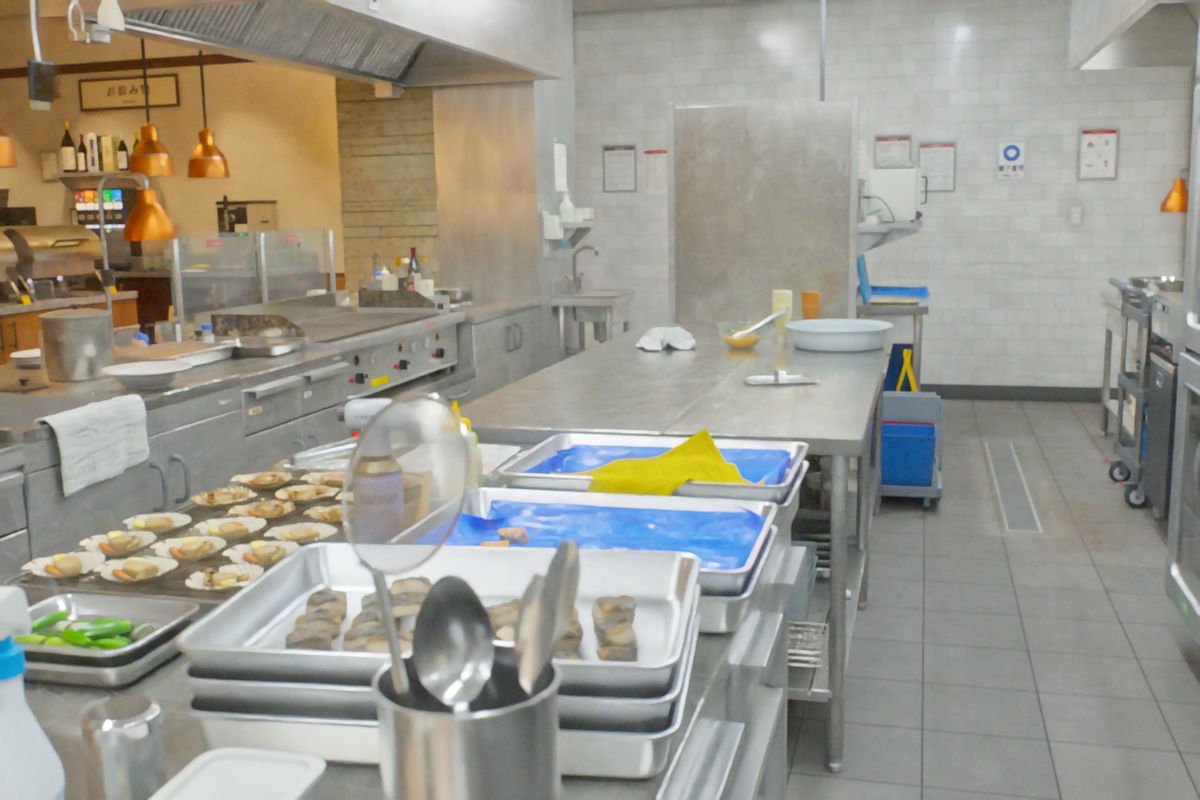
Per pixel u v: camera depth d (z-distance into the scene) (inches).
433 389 201.66
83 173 352.51
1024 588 155.67
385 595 27.98
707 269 197.86
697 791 46.84
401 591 50.99
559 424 109.56
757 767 72.65
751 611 61.30
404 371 198.22
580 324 280.75
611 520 68.11
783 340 168.05
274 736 42.83
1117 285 196.34
